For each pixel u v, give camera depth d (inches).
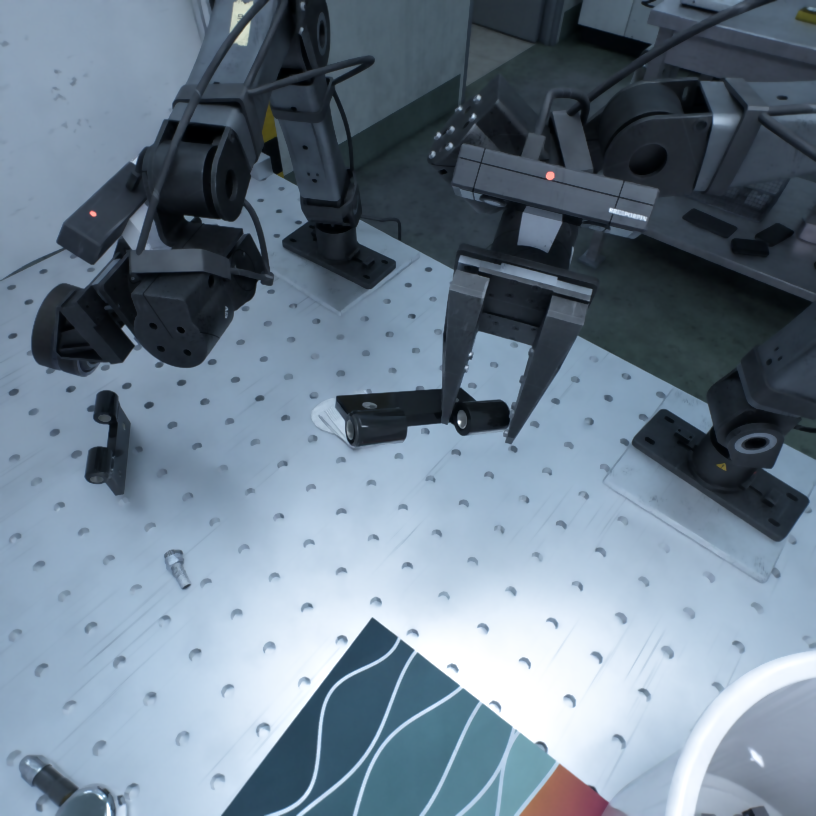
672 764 14.86
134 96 37.32
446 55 110.74
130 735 21.42
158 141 17.97
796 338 21.14
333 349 33.38
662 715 21.98
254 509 27.05
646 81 16.00
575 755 21.15
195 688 22.38
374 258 37.22
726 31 61.70
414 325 34.66
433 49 106.94
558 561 25.62
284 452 29.00
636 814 15.40
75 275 37.08
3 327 34.17
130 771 20.75
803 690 14.02
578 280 15.74
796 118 14.50
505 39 142.97
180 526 26.49
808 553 26.02
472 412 16.28
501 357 33.12
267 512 26.96
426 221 97.29
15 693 22.27
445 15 104.92
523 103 16.34
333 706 21.99
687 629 23.91
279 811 20.03
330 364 32.67
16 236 36.37
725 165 15.29
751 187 79.82
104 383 31.65
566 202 14.16
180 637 23.52
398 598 24.54
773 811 20.17
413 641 23.94
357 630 23.72
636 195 13.88
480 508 27.18
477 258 16.25
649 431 29.01
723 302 85.48
